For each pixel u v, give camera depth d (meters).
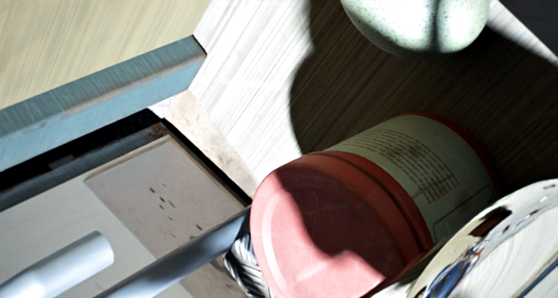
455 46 0.434
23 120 0.536
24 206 1.827
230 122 0.631
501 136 0.483
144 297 0.700
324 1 0.535
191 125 2.050
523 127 0.472
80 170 1.933
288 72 0.576
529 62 0.456
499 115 0.480
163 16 0.572
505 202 0.271
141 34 0.573
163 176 1.973
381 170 0.454
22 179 2.680
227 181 2.032
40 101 0.547
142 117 2.149
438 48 0.433
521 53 0.457
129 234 1.844
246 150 0.630
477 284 0.323
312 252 0.476
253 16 0.579
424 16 0.422
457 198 0.466
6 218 1.796
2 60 0.489
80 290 1.723
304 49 0.559
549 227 0.353
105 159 1.972
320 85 0.561
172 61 0.605
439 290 0.254
